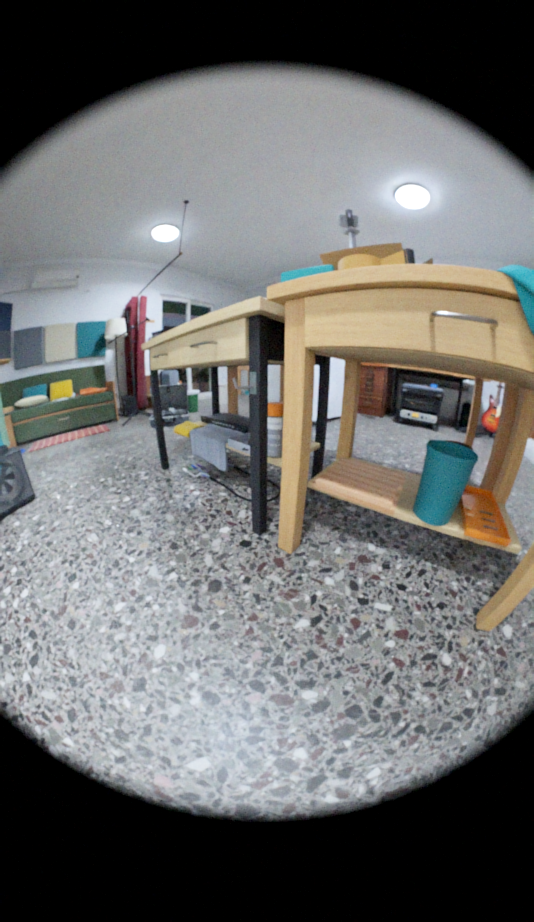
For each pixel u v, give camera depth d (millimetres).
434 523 433
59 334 2067
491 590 324
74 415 2044
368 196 1209
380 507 524
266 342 536
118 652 264
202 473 1158
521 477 899
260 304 448
